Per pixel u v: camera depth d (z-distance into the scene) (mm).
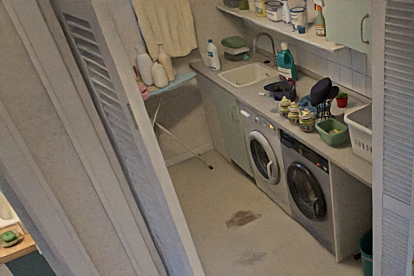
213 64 3714
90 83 1050
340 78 3162
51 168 1096
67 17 953
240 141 3697
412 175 1774
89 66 1010
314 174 2850
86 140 1103
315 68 3382
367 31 2209
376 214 2071
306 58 3429
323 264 3075
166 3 3488
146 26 3475
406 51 1520
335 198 2740
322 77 3342
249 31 4049
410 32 1461
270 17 3260
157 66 3488
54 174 1107
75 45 988
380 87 1663
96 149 1128
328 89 2647
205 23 3867
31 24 928
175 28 3620
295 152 2930
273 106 3092
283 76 3428
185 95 4066
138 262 1365
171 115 4075
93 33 870
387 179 1898
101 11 815
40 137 1049
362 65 2893
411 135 1688
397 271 2191
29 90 991
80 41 980
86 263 1261
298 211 3328
